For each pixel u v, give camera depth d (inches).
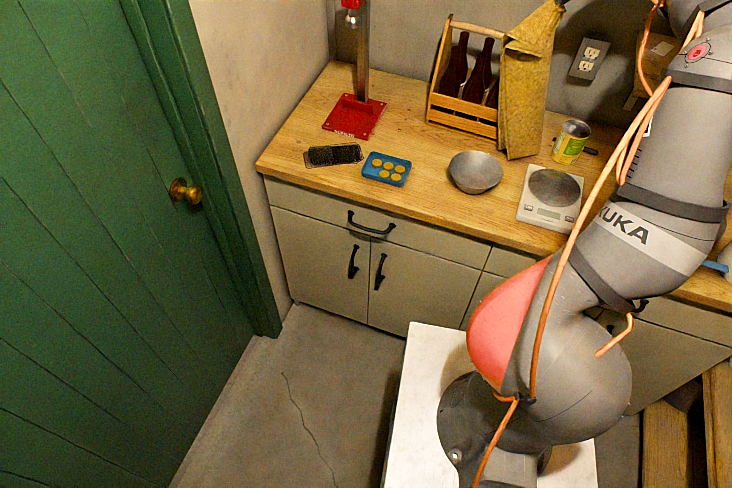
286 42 51.59
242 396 72.11
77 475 44.78
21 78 28.43
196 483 64.95
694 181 21.14
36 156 30.89
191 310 55.95
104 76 34.13
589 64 50.55
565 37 51.35
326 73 62.14
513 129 50.21
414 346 42.87
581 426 24.70
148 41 35.36
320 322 79.73
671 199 21.62
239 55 43.73
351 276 65.47
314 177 51.04
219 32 39.89
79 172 34.55
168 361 54.41
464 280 56.57
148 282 46.37
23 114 29.22
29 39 28.19
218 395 71.17
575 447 38.07
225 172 46.62
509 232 47.23
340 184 50.52
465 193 50.18
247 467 66.29
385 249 57.42
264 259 63.80
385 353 76.75
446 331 43.82
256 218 57.60
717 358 51.06
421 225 51.41
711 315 46.28
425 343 43.07
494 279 54.29
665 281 22.80
